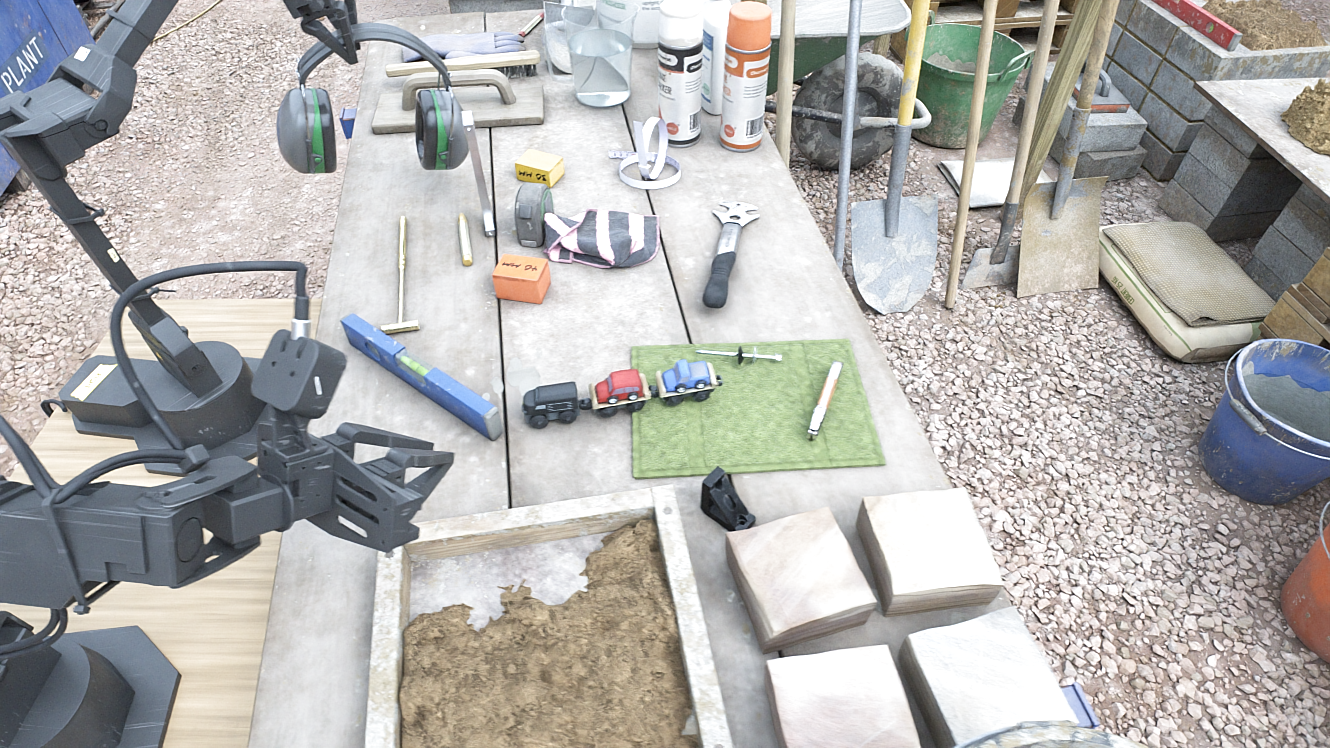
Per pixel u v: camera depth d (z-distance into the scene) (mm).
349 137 1391
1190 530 1668
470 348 928
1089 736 448
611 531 744
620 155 1206
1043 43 1822
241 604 854
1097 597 1562
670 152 1223
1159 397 1927
